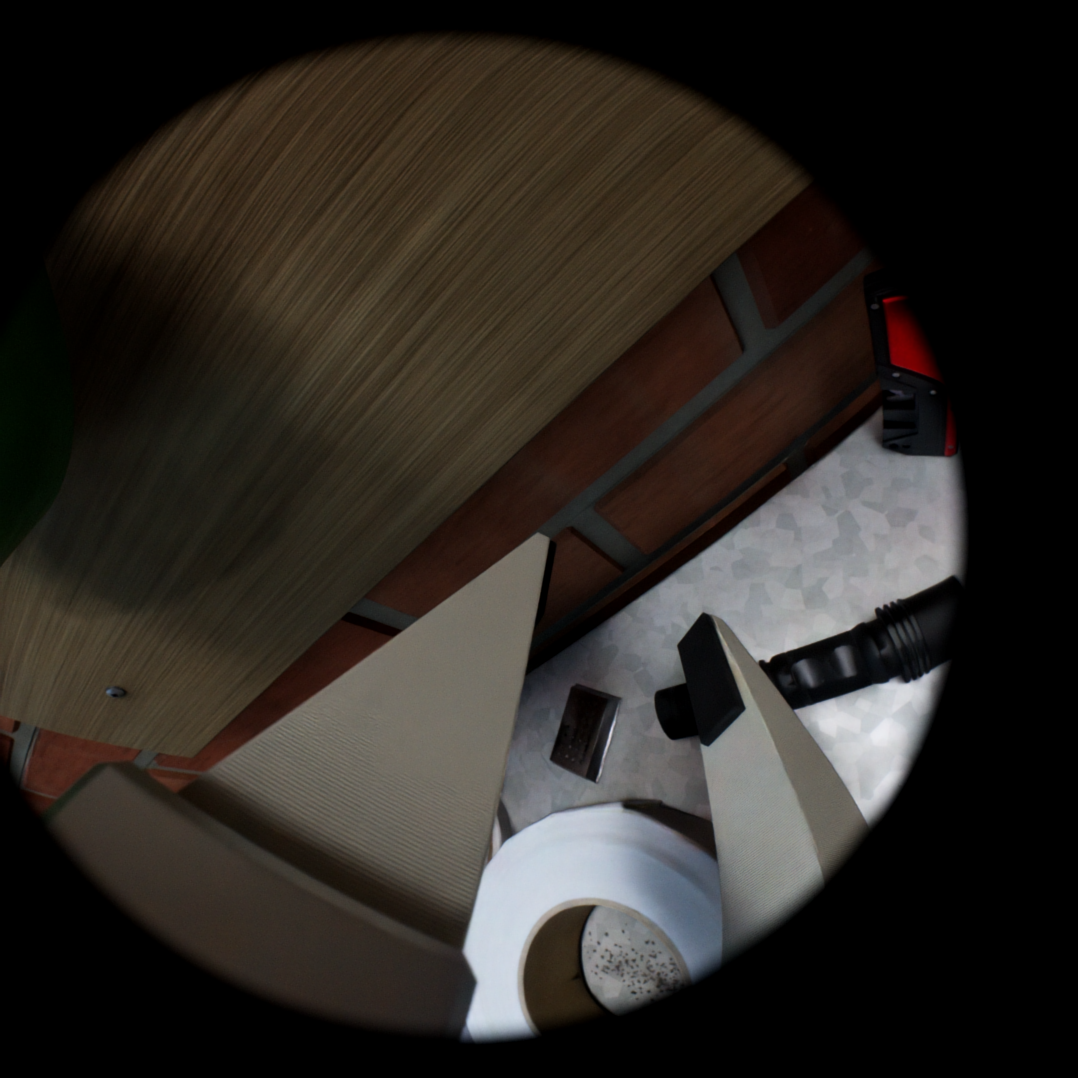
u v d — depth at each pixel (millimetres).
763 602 221
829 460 223
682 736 208
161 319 99
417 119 86
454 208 100
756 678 80
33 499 80
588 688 268
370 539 165
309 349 115
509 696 52
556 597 279
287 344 112
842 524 207
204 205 86
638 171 103
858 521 202
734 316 176
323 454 137
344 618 240
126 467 122
